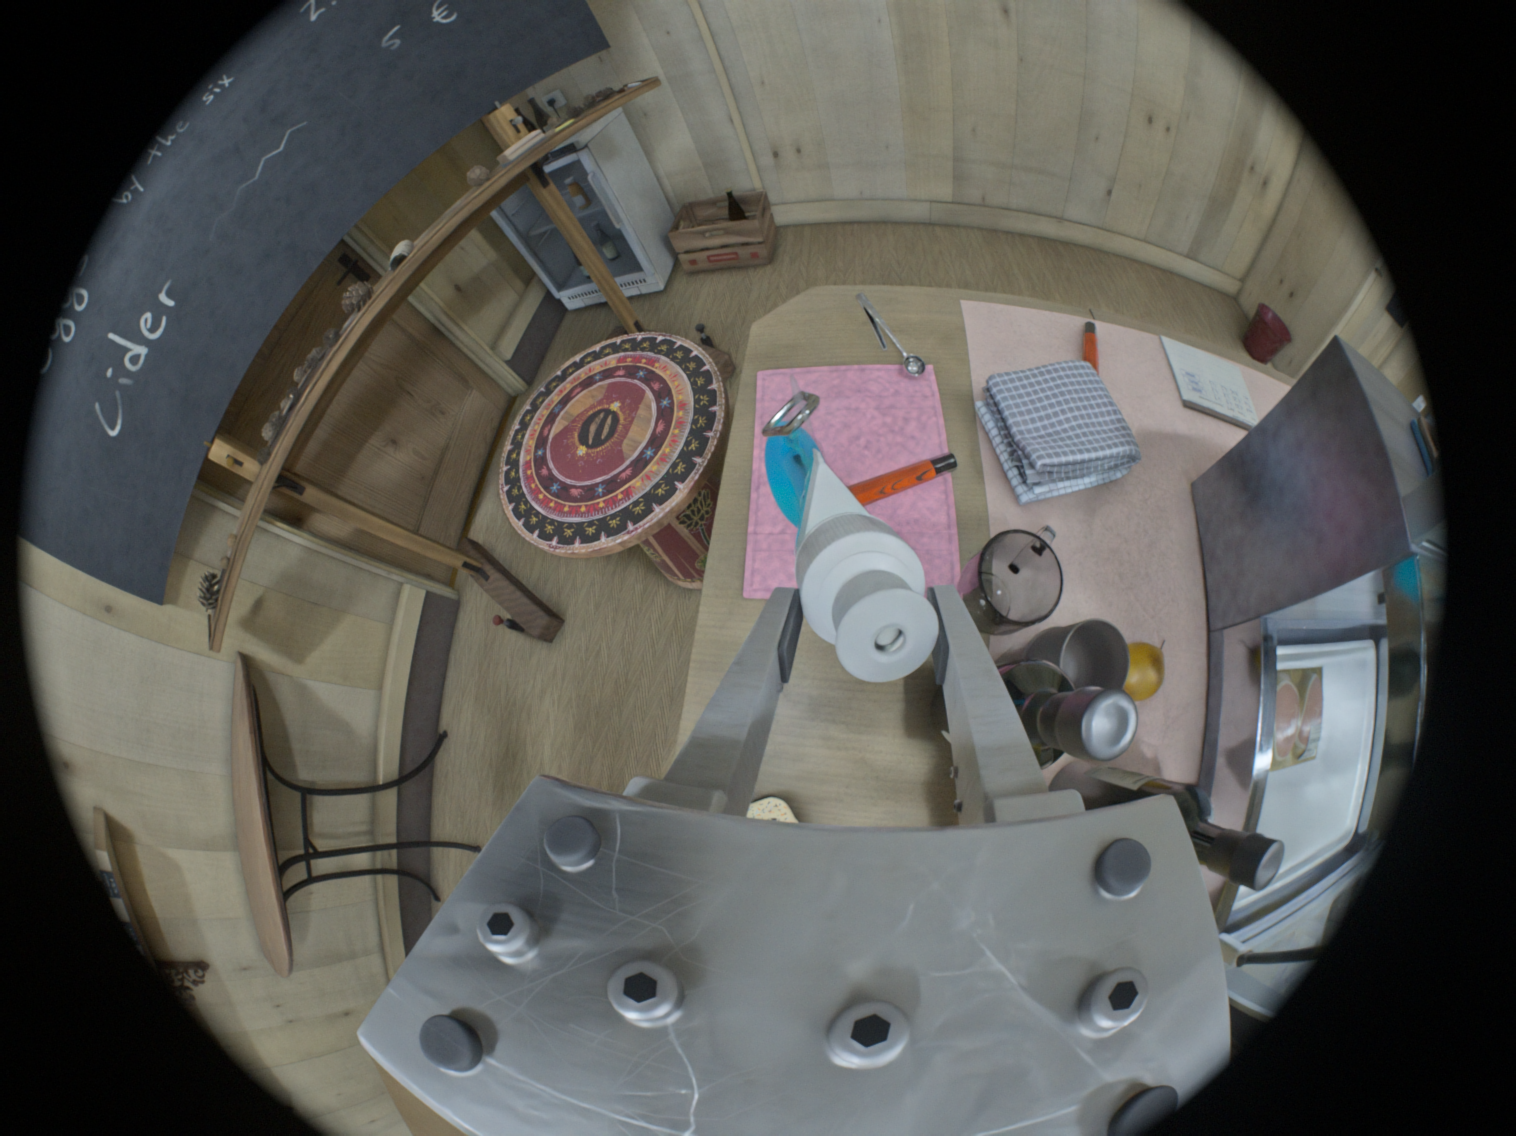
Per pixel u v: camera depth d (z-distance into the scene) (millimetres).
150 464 312
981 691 80
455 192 1131
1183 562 352
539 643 1390
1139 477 399
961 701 81
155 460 323
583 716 1269
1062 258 1317
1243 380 352
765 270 1669
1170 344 416
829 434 527
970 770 67
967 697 79
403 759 1223
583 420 802
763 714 95
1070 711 143
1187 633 328
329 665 994
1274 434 190
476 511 1672
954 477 473
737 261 1687
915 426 500
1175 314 1084
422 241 657
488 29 380
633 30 787
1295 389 144
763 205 1509
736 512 533
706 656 488
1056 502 428
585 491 744
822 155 1348
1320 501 130
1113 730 123
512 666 1393
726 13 718
